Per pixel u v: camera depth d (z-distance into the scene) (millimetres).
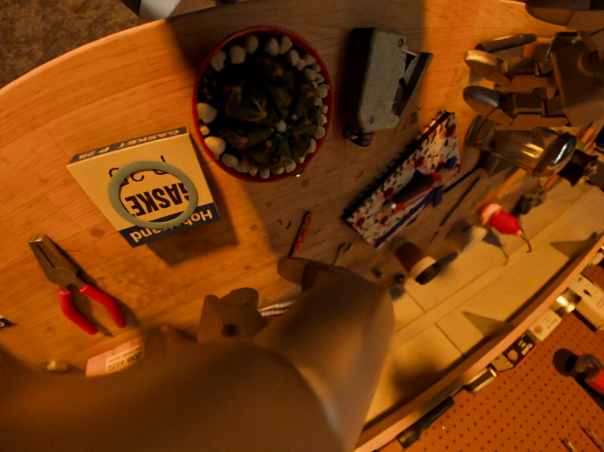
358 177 292
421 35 189
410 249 460
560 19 107
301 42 97
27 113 109
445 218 529
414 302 719
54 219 159
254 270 332
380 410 534
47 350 247
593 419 393
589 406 414
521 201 764
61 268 180
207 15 123
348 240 394
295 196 266
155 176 159
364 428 512
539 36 235
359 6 153
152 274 249
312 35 156
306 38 156
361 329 65
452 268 783
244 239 278
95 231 184
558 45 271
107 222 184
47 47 502
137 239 187
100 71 117
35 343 230
